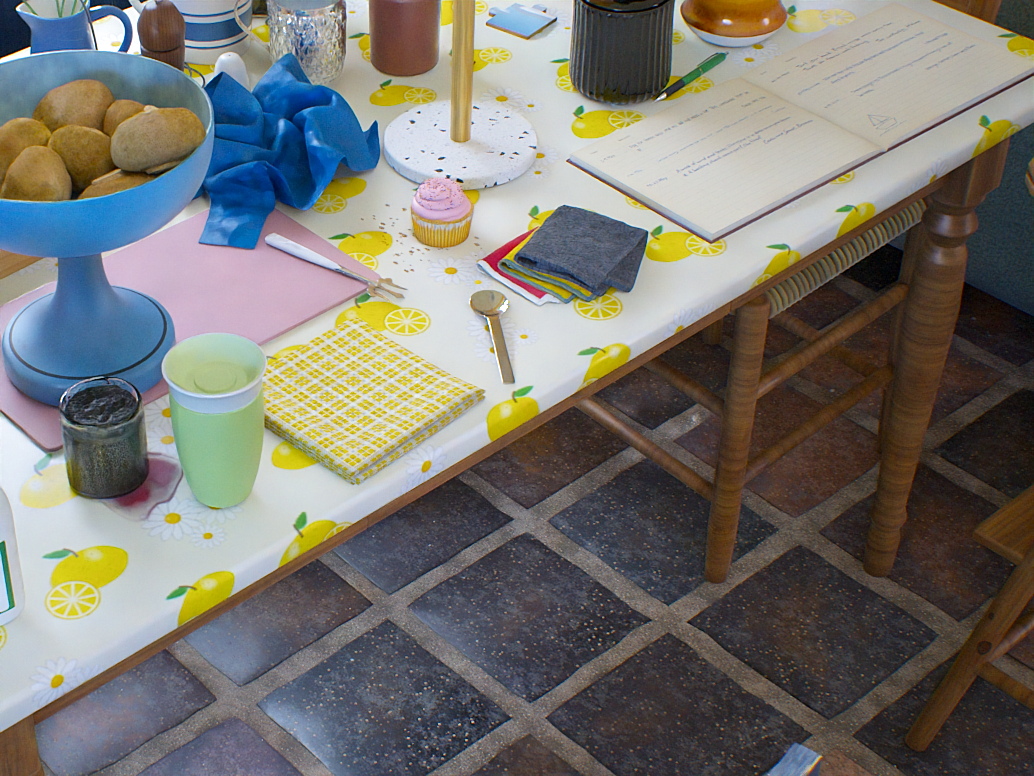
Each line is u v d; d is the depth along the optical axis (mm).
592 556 2651
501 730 2411
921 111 2053
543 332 1789
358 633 2553
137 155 1578
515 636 2534
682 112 2071
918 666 2468
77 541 1589
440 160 2001
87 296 1709
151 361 1722
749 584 2593
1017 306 2822
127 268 1889
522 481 2776
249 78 2186
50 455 1677
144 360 1720
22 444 1690
